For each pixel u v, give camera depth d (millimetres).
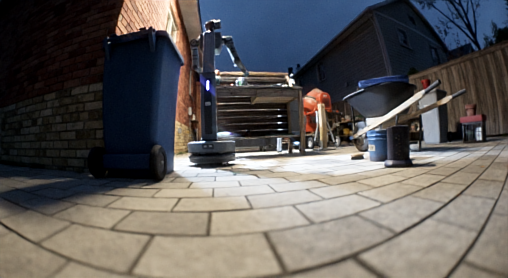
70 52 1187
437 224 228
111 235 320
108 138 1041
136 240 322
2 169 681
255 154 3197
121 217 433
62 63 1172
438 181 482
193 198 675
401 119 1664
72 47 1190
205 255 294
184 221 451
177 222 442
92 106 1212
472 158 623
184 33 4525
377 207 422
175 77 1411
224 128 2915
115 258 240
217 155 1678
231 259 283
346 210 453
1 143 980
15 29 1007
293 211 503
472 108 1333
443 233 189
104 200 564
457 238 150
